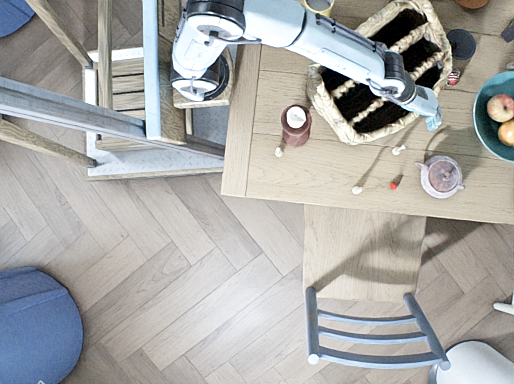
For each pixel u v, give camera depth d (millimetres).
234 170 1390
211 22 779
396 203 1350
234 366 2119
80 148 2210
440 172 1288
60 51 2235
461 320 2042
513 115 1243
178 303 2148
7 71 2257
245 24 800
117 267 2177
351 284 1642
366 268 1640
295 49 855
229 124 1396
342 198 1363
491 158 1339
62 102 920
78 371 2178
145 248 2169
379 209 1353
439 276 2057
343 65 900
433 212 1340
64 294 2135
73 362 2102
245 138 1391
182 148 1520
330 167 1368
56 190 2213
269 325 2112
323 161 1370
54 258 2205
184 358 2138
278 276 2116
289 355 2100
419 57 1337
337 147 1368
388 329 2068
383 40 1351
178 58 1077
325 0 1373
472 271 2045
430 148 1346
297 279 2109
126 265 2174
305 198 1371
